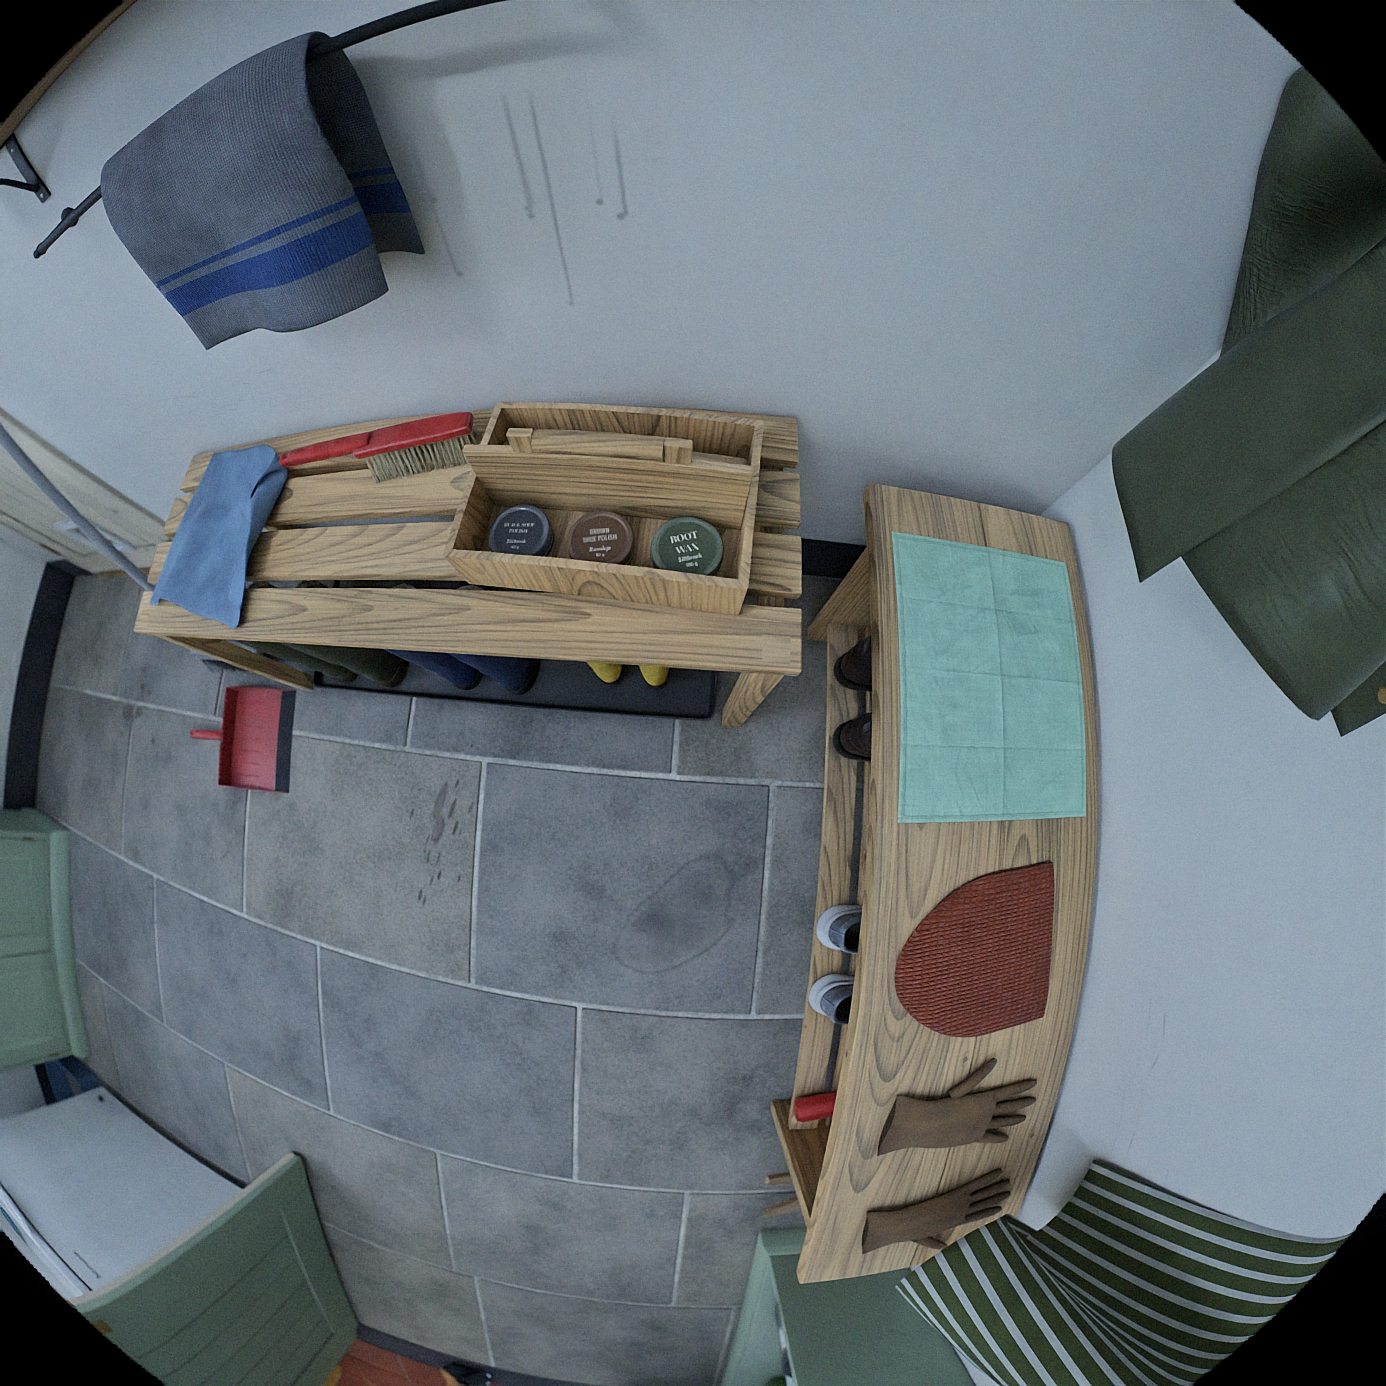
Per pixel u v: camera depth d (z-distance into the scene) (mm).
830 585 1094
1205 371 249
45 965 701
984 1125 443
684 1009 908
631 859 975
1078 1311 137
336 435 619
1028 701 582
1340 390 115
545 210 341
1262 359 177
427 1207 764
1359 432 108
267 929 920
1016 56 138
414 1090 849
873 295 412
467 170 289
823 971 816
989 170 246
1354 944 145
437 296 431
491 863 971
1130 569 525
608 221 357
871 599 634
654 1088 867
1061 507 674
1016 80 158
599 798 1001
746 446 560
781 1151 825
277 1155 763
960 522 636
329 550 576
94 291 253
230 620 549
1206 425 249
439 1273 700
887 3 131
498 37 171
